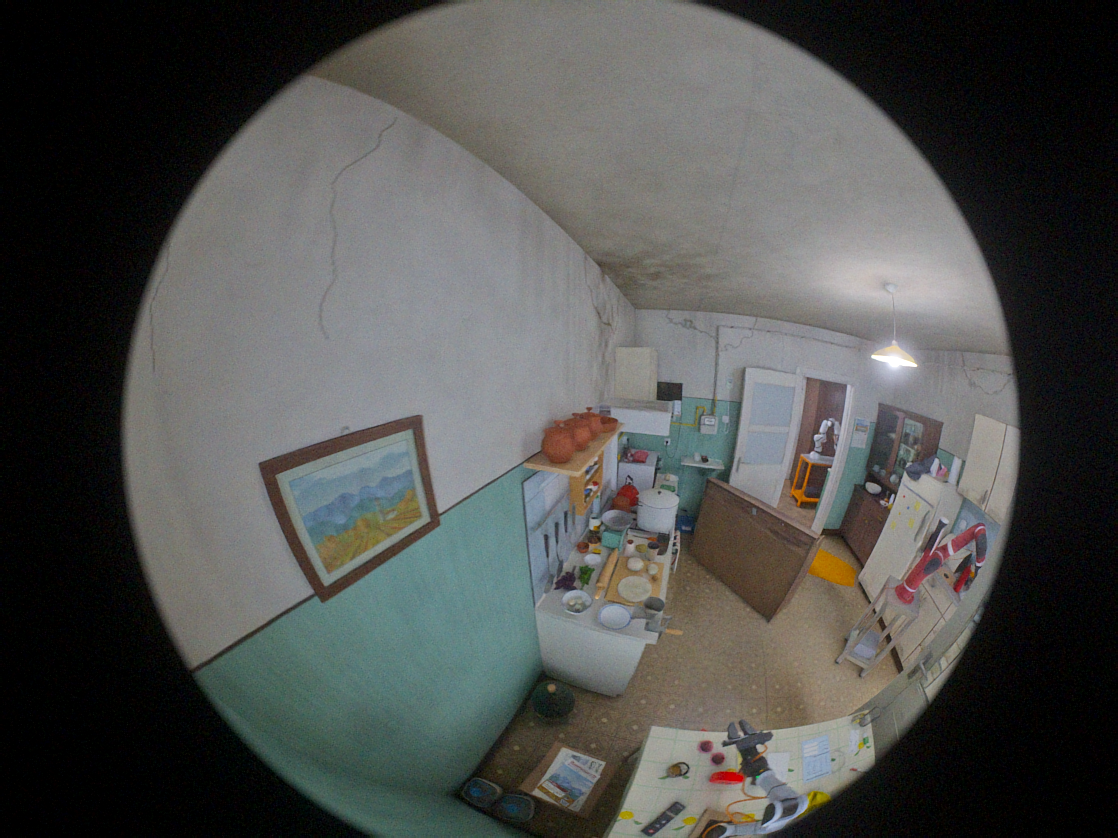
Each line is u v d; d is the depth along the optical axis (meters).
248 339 0.167
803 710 0.625
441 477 0.584
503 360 0.762
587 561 1.452
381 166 0.250
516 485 0.906
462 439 0.642
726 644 1.421
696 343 2.625
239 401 0.169
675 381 2.824
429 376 0.521
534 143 0.419
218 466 0.138
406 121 0.226
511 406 0.831
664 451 3.068
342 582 0.317
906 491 1.041
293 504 0.255
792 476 3.999
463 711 0.595
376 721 0.279
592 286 1.403
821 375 2.083
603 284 1.595
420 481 0.518
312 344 0.272
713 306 2.191
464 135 0.346
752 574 1.763
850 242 0.473
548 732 0.913
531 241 0.783
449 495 0.612
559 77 0.195
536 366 0.946
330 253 0.250
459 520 0.649
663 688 1.178
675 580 2.222
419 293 0.450
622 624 1.002
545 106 0.284
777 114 0.154
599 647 1.039
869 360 1.730
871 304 0.874
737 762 0.302
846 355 1.879
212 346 0.112
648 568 1.340
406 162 0.291
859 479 2.049
